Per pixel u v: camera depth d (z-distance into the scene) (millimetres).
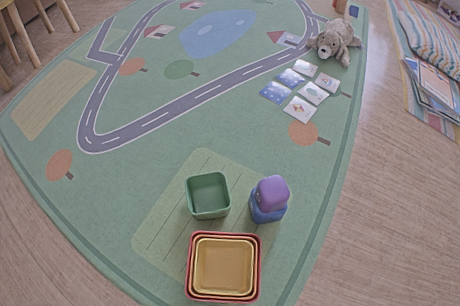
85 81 548
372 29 717
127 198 371
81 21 808
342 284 288
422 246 299
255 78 524
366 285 280
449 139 429
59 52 670
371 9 851
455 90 539
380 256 304
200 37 630
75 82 550
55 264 300
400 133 440
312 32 653
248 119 457
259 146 423
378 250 310
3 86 550
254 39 619
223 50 588
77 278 292
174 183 386
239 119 458
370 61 588
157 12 753
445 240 294
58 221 342
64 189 377
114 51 617
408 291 258
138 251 323
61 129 459
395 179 380
